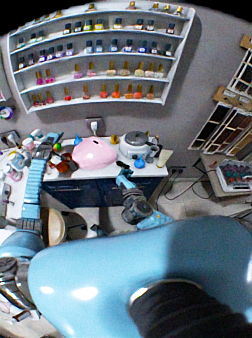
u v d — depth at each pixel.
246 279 0.090
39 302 0.067
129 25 0.126
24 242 0.204
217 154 1.065
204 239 0.123
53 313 0.061
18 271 0.107
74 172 0.649
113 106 0.581
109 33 0.163
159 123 0.730
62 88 0.405
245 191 0.921
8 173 0.497
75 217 1.258
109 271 0.097
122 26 0.129
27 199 0.368
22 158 0.637
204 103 0.572
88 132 0.741
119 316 0.075
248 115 0.572
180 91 0.504
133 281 0.096
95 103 0.545
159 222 0.379
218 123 0.669
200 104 0.581
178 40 0.204
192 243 0.120
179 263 0.104
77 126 0.677
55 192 0.823
